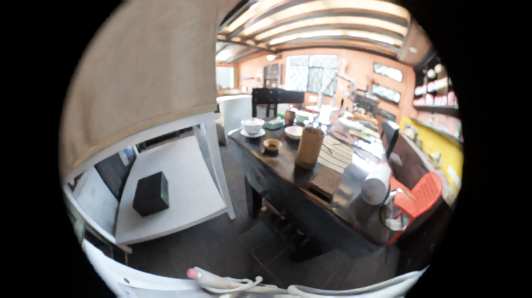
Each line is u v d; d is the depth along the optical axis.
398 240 0.316
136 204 0.432
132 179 0.740
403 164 0.914
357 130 0.710
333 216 0.184
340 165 0.326
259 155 0.367
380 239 0.100
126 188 0.617
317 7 0.805
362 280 0.229
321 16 0.896
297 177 0.284
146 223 0.447
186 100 0.306
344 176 0.281
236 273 0.466
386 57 1.000
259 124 0.458
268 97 1.730
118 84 0.119
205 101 0.355
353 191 0.229
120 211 0.395
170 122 0.321
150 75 0.188
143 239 0.352
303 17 1.093
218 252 0.587
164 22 0.107
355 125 0.793
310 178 0.280
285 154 0.376
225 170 1.382
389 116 1.645
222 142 1.979
